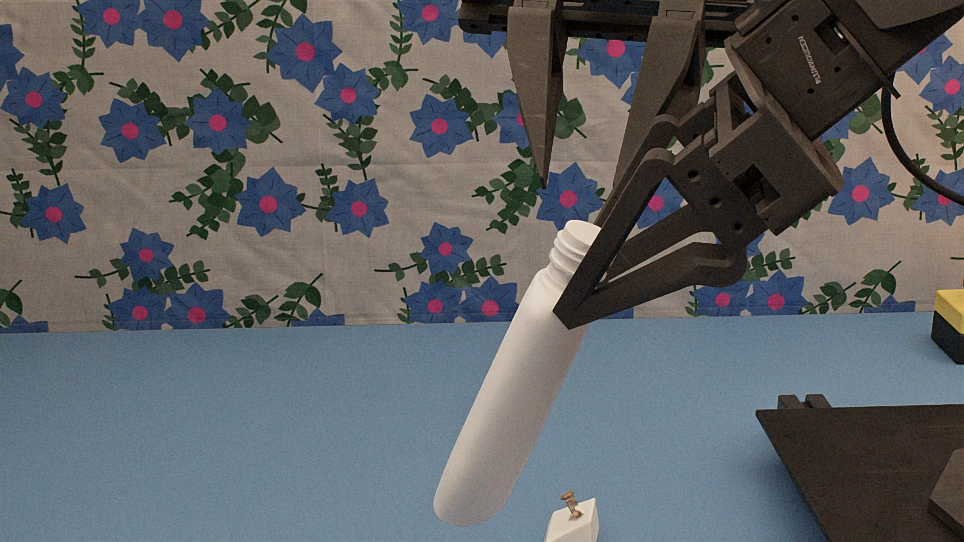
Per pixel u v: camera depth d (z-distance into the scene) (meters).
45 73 1.288
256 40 1.291
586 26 0.615
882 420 1.072
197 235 1.352
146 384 1.252
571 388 1.243
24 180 1.322
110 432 1.157
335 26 1.291
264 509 1.030
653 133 0.531
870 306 1.425
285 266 1.369
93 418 1.183
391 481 1.072
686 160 0.456
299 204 1.348
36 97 1.296
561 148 1.346
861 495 0.956
